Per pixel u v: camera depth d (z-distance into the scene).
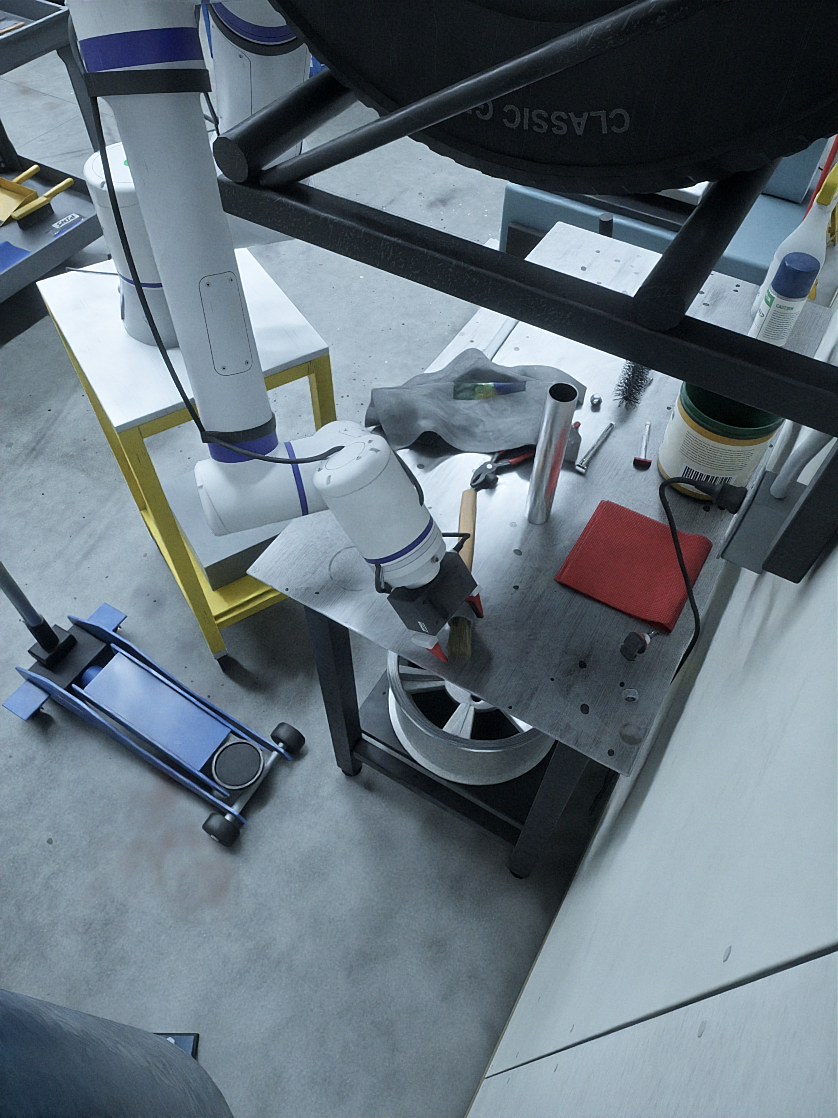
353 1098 1.449
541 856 1.715
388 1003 1.542
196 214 0.786
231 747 1.745
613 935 0.688
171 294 0.832
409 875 1.686
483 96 0.449
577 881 1.417
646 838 0.780
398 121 0.488
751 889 0.352
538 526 1.173
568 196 2.213
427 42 0.543
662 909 0.529
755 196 0.547
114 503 2.295
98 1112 0.640
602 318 0.504
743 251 2.075
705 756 0.662
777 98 0.458
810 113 0.453
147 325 1.356
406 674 1.567
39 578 2.132
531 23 0.506
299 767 1.826
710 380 0.495
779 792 0.383
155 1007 1.531
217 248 0.813
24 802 1.767
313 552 1.137
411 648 1.044
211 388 0.880
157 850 1.709
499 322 1.464
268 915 1.634
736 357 0.477
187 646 2.013
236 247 1.315
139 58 0.698
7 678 1.951
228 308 0.844
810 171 2.144
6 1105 0.500
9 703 1.818
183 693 1.780
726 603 1.150
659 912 0.535
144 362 1.357
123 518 2.262
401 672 1.571
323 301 2.890
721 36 0.451
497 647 1.048
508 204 2.297
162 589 2.117
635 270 1.571
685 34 0.461
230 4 0.767
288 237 1.328
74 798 1.774
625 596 1.093
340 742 1.647
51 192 2.851
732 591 1.148
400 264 0.560
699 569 1.118
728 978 0.324
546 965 1.213
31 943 1.595
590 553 1.134
